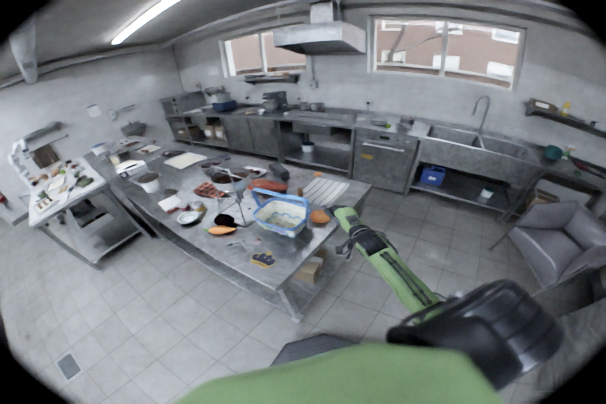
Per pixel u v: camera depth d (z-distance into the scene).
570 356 0.408
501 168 1.540
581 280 1.021
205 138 3.990
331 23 1.420
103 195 2.349
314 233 0.840
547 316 0.093
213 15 1.929
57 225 2.063
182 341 1.043
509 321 0.101
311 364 0.098
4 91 1.209
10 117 1.505
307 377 0.084
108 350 0.860
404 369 0.075
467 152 1.643
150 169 1.445
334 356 0.103
